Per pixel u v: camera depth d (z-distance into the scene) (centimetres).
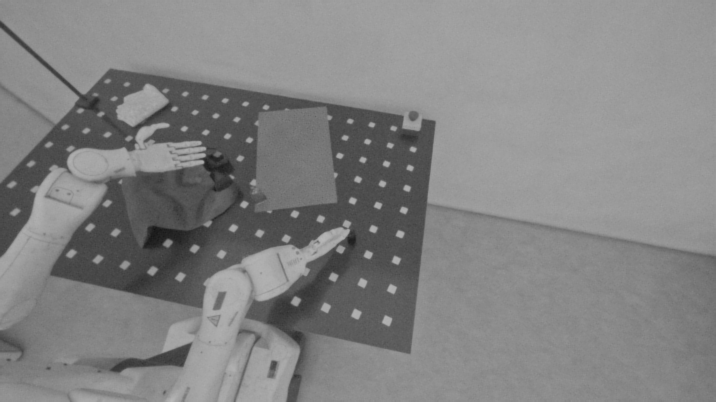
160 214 81.7
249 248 85.5
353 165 100.7
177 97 114.1
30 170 96.4
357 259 84.8
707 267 171.6
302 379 139.5
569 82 94.8
